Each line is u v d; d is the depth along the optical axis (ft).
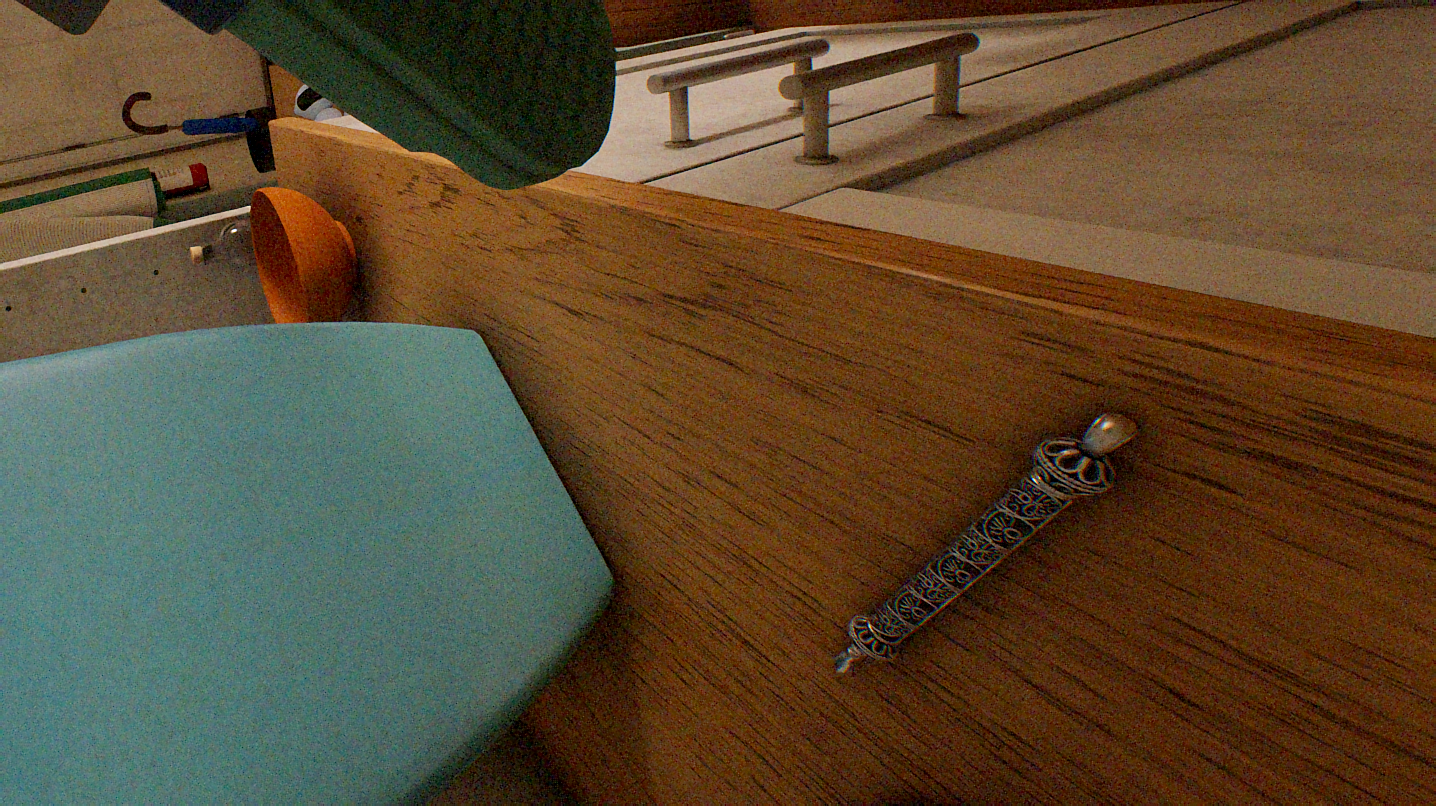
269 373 0.846
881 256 0.443
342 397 0.847
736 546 0.598
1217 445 0.287
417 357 0.921
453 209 1.013
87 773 0.546
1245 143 0.629
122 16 9.968
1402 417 0.235
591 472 0.801
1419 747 0.240
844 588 0.496
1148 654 0.323
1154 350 0.304
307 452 0.786
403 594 0.696
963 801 0.428
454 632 0.678
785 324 0.511
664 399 0.659
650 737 0.774
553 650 0.690
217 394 0.813
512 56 0.241
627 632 0.785
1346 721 0.259
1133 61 0.995
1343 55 0.884
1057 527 0.355
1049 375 0.349
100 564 0.662
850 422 0.471
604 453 0.770
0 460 0.717
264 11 0.205
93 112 10.039
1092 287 0.351
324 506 0.745
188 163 9.124
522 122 0.236
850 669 0.487
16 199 4.619
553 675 0.681
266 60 10.744
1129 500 0.322
